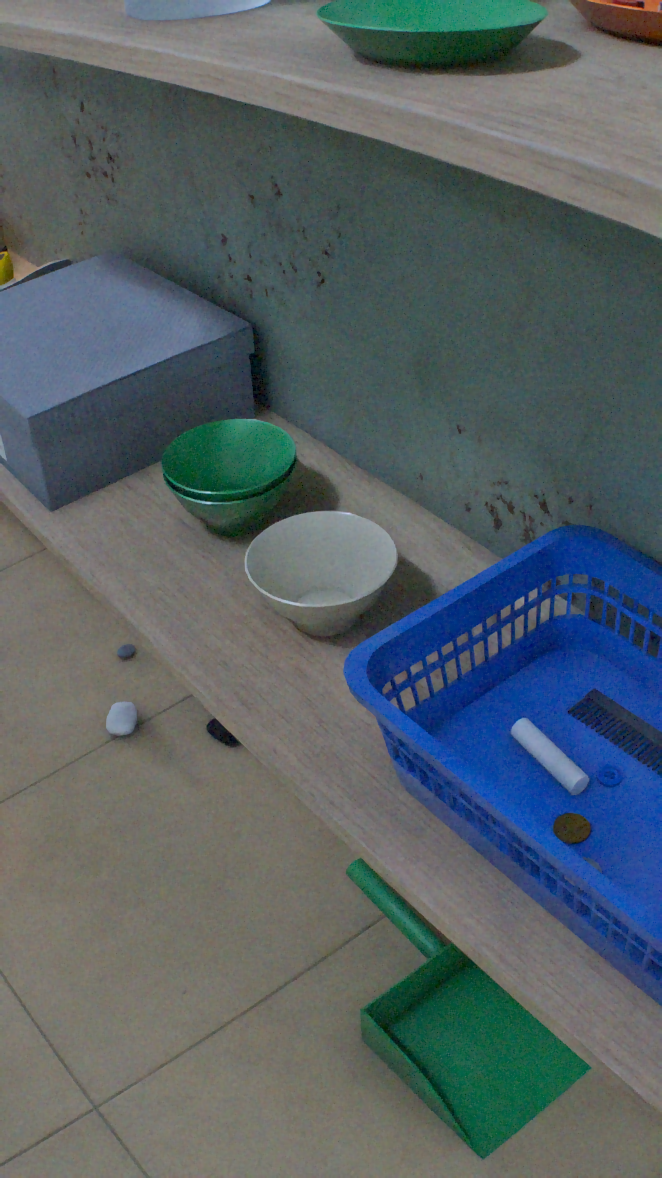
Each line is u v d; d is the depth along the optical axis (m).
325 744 0.771
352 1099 0.964
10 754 1.316
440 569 0.911
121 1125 0.946
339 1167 0.910
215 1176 0.906
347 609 0.809
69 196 1.281
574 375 0.759
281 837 1.209
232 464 0.985
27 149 1.322
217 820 1.230
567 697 0.788
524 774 0.735
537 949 0.635
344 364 0.978
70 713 1.367
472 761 0.747
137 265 1.170
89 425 0.982
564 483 0.817
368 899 1.140
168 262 1.154
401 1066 0.959
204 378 1.040
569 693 0.791
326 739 0.774
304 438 1.072
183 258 1.124
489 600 0.763
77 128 1.187
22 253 1.482
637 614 0.779
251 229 0.999
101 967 1.084
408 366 0.906
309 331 0.999
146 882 1.167
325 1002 1.047
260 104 0.447
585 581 0.847
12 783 1.280
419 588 0.894
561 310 0.740
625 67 0.428
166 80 0.495
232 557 0.935
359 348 0.949
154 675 1.414
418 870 0.685
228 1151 0.925
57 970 1.081
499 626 0.779
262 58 0.453
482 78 0.410
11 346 1.039
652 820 0.698
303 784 0.744
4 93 1.308
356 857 1.183
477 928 0.649
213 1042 1.016
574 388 0.764
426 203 0.798
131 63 0.513
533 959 0.630
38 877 1.174
